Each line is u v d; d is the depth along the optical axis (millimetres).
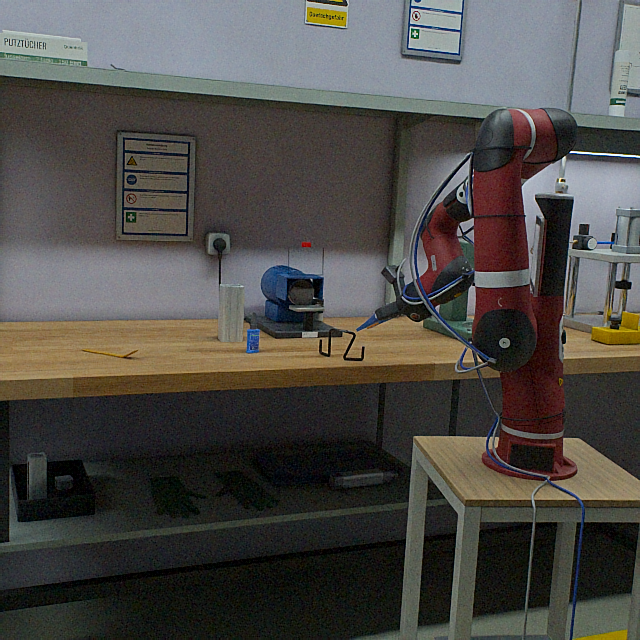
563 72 3229
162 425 2879
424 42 2984
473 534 1755
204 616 2701
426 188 3098
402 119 2968
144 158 2703
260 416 3007
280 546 3123
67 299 2694
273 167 2871
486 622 2757
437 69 3034
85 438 2790
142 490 2573
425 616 2773
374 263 3071
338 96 2634
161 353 2294
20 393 1957
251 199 2861
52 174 2616
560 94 3241
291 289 2659
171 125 2723
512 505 1755
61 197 2636
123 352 2282
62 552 2826
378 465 2837
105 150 2661
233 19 2739
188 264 2819
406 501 2595
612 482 1887
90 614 2680
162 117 2708
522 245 1687
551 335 1885
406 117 3011
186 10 2681
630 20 3285
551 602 2266
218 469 2787
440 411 3282
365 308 3088
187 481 2666
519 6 3113
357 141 2967
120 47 2627
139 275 2765
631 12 3280
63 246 2663
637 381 3621
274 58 2810
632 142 3155
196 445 2937
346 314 3064
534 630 2725
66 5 2551
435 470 1959
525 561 3220
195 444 2935
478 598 2913
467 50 3065
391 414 3204
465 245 2756
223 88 2498
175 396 2879
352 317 3056
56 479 2526
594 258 2969
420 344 2614
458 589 1771
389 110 2706
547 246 1857
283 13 2796
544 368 1895
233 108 2787
